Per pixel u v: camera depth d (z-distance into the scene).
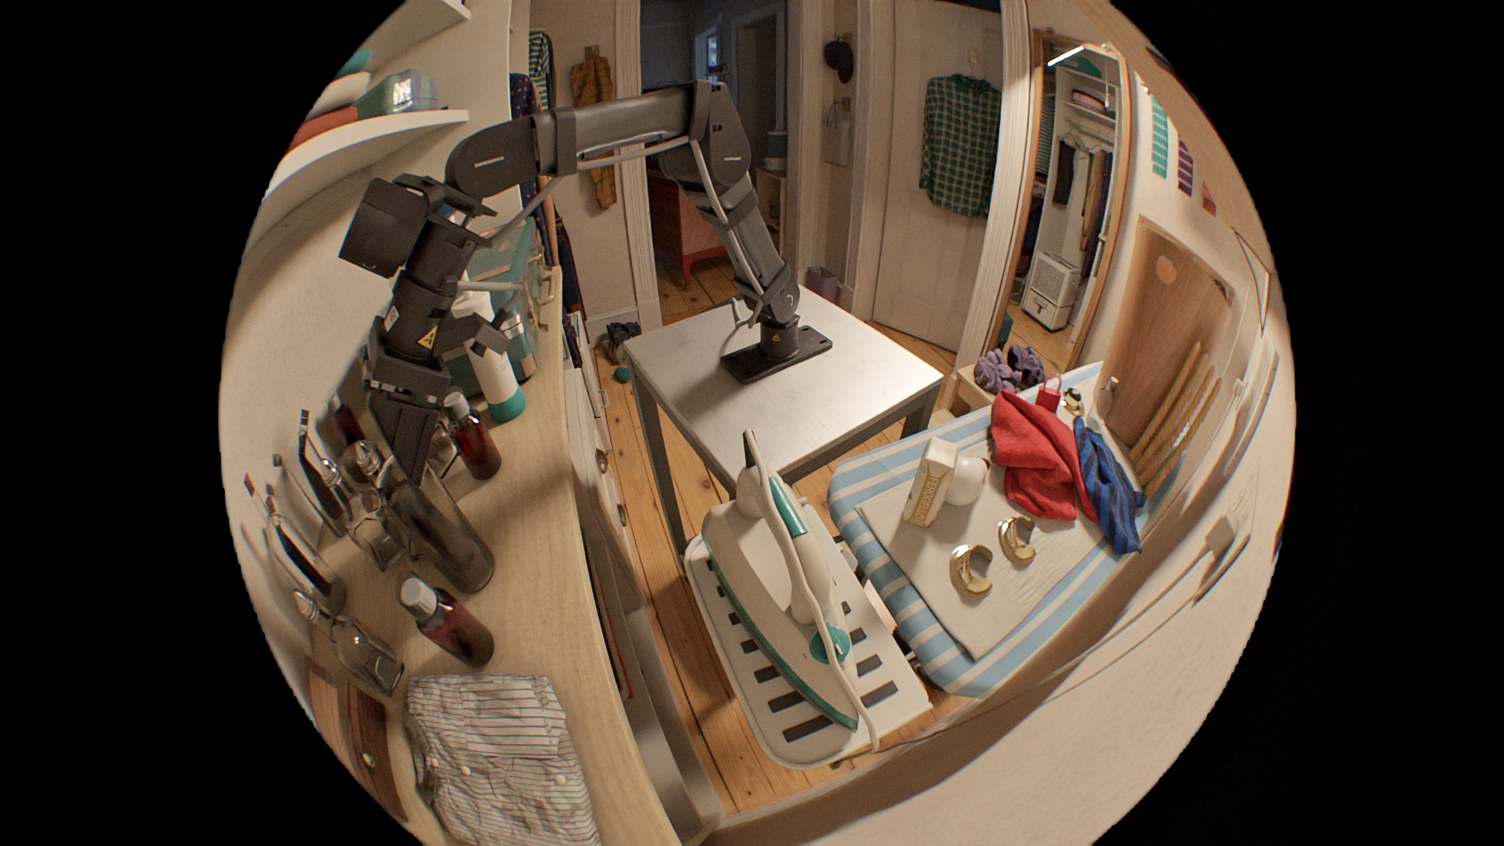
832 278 2.449
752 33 2.574
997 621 0.376
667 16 3.246
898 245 2.165
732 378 0.683
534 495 0.482
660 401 0.694
